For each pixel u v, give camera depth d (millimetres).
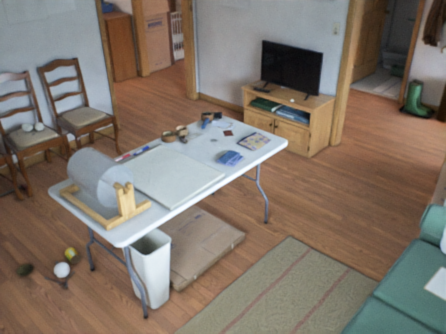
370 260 3058
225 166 2778
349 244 3204
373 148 4491
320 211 3555
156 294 2622
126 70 6310
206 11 5037
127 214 2284
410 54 5193
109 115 4177
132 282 2722
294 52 4153
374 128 4902
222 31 4987
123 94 5858
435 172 4075
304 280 2887
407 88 5394
